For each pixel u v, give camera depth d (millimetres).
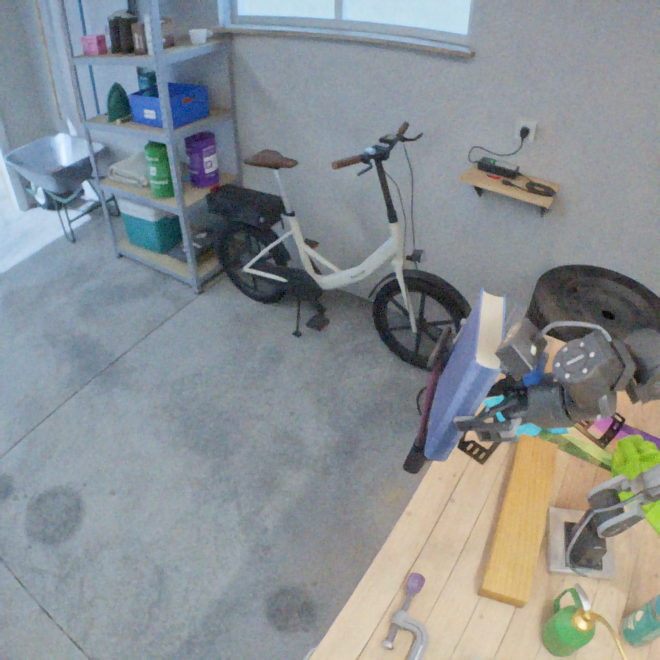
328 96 2264
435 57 1878
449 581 849
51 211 3850
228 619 1583
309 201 2732
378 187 2434
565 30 1536
